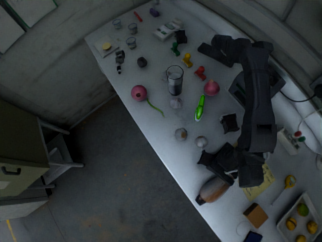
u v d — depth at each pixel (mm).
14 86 796
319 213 397
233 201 494
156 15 838
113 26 866
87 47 1010
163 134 607
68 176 1485
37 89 972
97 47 800
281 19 397
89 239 1239
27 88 896
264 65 286
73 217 1330
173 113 631
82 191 1419
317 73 374
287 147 508
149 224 1261
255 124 280
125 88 695
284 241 396
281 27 411
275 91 462
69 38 854
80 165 1419
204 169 547
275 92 461
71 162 1297
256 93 286
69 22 763
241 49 310
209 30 767
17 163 669
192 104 634
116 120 1633
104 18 899
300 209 402
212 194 450
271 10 421
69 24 774
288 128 550
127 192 1381
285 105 584
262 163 301
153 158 1464
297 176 479
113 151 1527
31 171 810
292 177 466
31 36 654
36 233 1267
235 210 482
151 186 1379
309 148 499
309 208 417
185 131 562
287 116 567
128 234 1241
